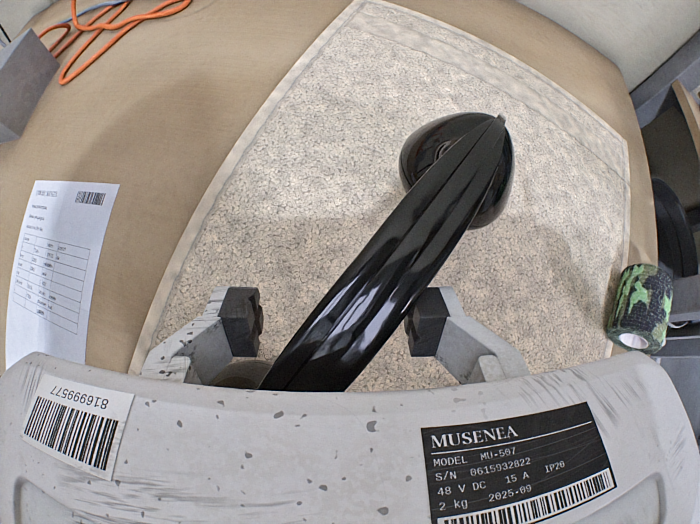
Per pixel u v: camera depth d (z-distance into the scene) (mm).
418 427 53
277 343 165
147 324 160
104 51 195
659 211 402
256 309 102
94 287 164
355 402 58
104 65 195
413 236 90
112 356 158
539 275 181
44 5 220
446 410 56
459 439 50
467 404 57
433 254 94
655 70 209
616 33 205
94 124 183
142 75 193
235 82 195
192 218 172
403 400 59
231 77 195
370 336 89
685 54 131
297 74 194
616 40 216
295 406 57
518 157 195
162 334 160
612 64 248
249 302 95
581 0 194
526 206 189
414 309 103
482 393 59
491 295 177
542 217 188
